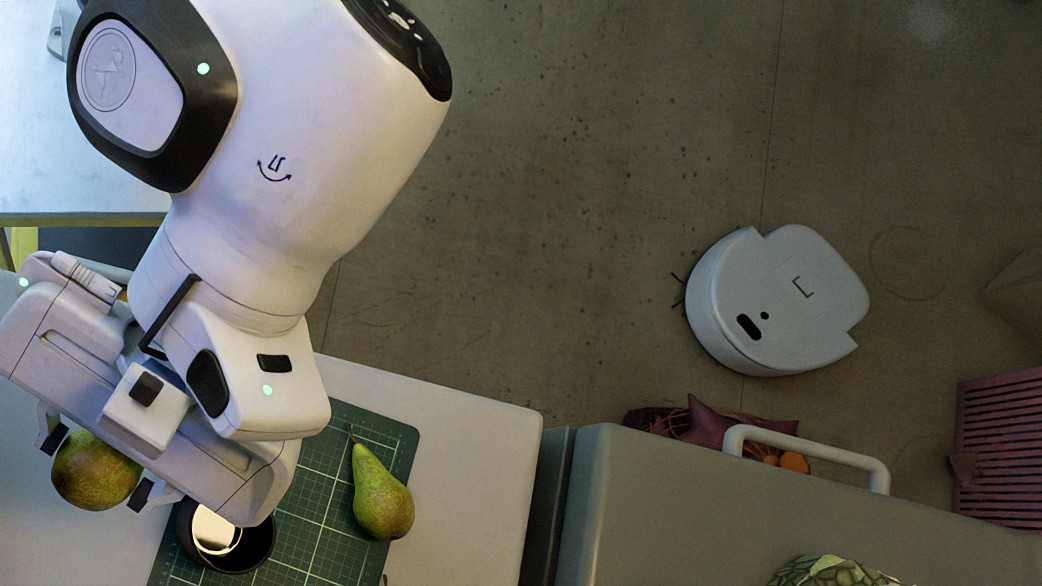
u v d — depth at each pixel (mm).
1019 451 1516
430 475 786
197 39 333
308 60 307
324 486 781
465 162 1763
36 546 771
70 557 769
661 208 1742
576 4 1842
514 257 1719
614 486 755
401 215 1738
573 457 806
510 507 780
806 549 744
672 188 1752
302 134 313
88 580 765
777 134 1778
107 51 358
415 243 1725
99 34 360
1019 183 1755
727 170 1760
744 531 747
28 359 461
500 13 1838
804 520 749
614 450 762
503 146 1771
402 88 298
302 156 316
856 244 1726
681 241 1727
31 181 884
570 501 790
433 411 799
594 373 1668
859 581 691
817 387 1663
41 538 773
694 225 1734
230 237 351
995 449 1559
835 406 1655
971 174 1759
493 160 1764
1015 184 1755
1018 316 1665
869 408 1654
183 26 335
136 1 344
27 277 448
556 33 1827
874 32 1829
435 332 1685
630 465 759
